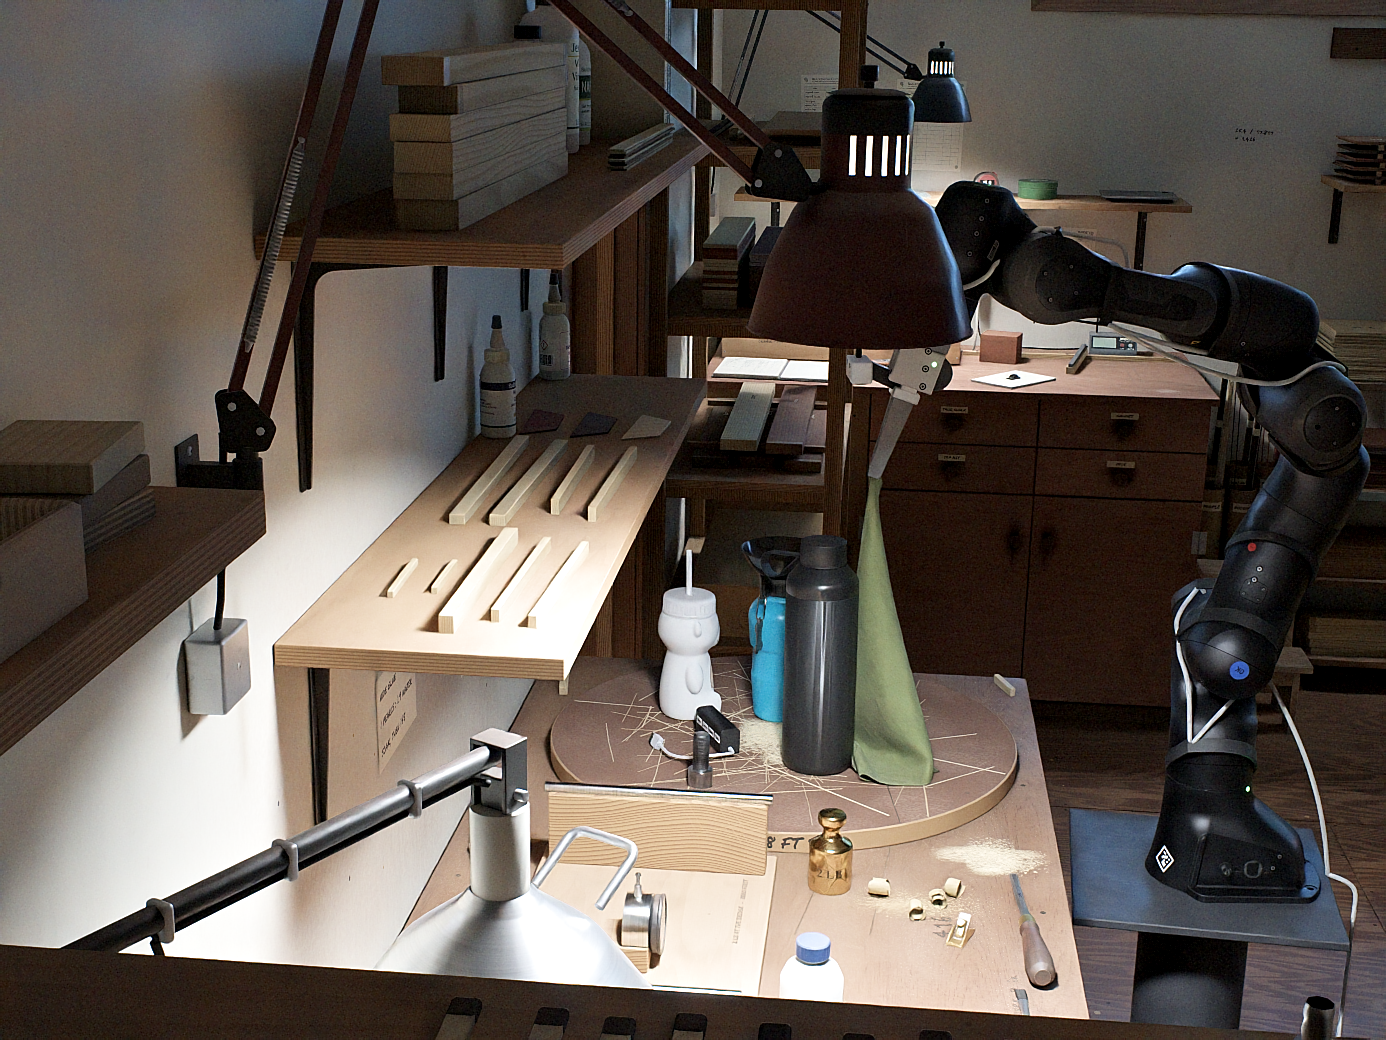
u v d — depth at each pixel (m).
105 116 1.151
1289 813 4.427
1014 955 1.913
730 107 1.339
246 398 1.285
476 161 1.525
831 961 1.638
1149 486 4.732
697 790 2.031
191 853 1.355
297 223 1.502
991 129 5.160
